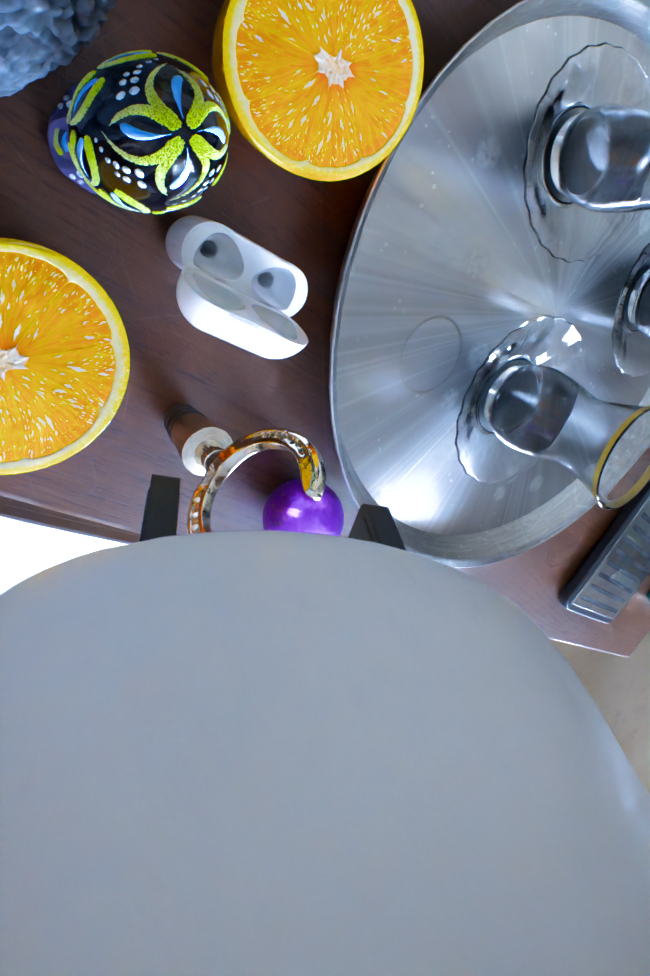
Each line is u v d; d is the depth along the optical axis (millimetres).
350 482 297
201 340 242
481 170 269
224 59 159
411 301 286
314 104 180
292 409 284
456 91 241
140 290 218
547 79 262
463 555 398
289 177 227
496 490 408
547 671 51
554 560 523
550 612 576
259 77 167
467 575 62
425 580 53
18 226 185
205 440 221
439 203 266
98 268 206
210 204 216
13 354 169
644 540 581
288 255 244
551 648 57
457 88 241
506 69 248
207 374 251
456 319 308
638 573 620
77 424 191
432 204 264
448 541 398
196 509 207
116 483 253
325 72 176
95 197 194
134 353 229
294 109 177
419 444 341
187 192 138
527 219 300
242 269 204
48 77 168
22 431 182
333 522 280
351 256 232
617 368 417
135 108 118
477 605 54
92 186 147
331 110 183
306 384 281
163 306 226
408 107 197
